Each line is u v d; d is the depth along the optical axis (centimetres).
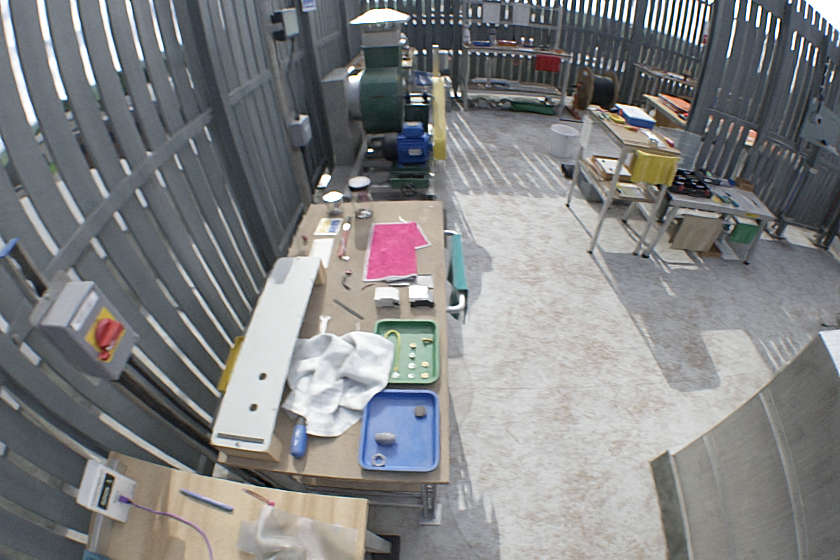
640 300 191.4
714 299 189.7
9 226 41.0
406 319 87.6
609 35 357.1
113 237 77.3
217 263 134.9
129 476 57.0
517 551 111.3
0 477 31.5
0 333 35.6
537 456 136.5
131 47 66.8
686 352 165.0
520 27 370.4
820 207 208.8
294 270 93.6
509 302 193.6
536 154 318.6
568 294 196.3
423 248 108.7
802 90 134.8
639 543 106.3
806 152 171.1
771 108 152.7
